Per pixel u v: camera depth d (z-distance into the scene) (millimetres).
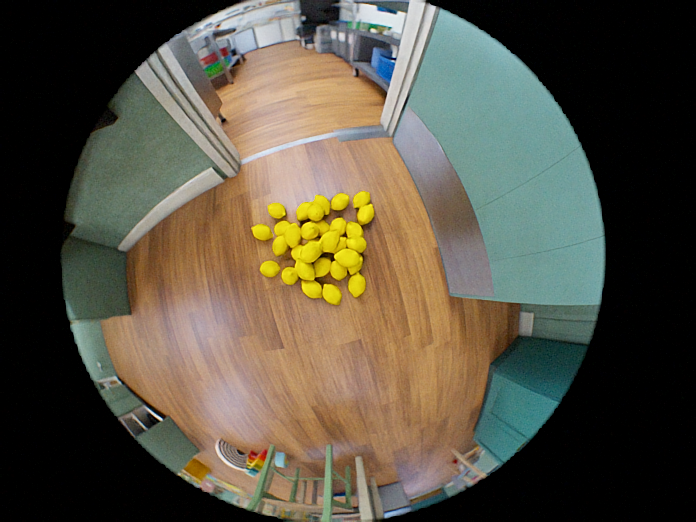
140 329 539
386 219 626
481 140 231
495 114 140
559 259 96
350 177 653
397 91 427
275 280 596
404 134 553
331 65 880
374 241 613
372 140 687
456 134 303
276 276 598
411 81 331
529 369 226
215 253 612
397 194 642
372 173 656
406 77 334
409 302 579
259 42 1110
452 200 443
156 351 523
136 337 524
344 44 658
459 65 113
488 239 329
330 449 421
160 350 528
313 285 536
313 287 533
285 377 538
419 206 634
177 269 603
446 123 315
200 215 640
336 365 547
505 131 144
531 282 185
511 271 255
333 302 534
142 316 556
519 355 368
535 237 165
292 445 457
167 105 153
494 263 318
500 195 247
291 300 585
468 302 572
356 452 444
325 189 645
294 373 541
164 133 244
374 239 615
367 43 529
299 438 472
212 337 558
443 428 446
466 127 254
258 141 698
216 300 584
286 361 549
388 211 630
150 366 493
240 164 664
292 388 529
